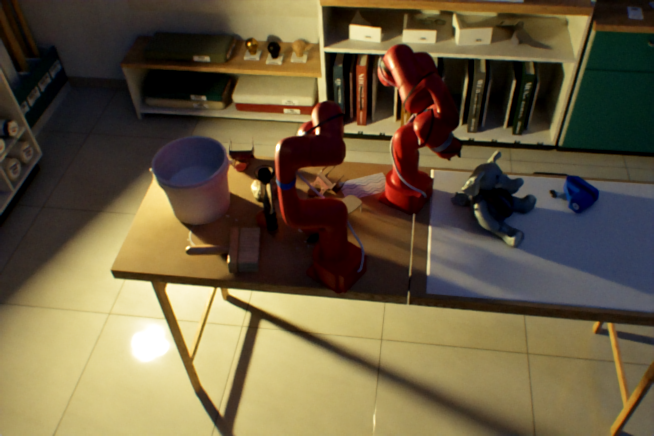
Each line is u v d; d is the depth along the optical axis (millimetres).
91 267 2939
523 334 2626
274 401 2446
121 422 2403
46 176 3388
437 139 1709
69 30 3673
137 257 1919
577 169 3316
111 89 3936
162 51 3399
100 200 3248
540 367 2518
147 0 3448
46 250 3019
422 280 1830
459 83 3581
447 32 3156
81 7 3552
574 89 3085
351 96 3392
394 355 2573
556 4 2730
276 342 2631
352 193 2087
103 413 2430
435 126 1679
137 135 3611
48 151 3533
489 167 1873
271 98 3524
